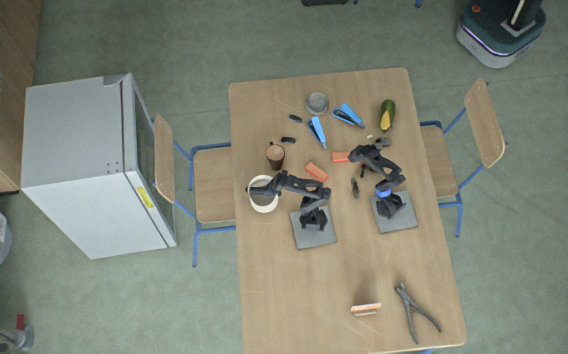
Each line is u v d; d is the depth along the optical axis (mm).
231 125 2476
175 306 2906
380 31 3647
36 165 2306
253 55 3591
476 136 2495
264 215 2287
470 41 3457
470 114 2540
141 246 2963
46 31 3723
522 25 3250
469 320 2835
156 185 2275
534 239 3010
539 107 3365
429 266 2176
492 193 3132
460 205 2635
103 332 2859
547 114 3343
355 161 2200
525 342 2781
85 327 2872
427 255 2195
